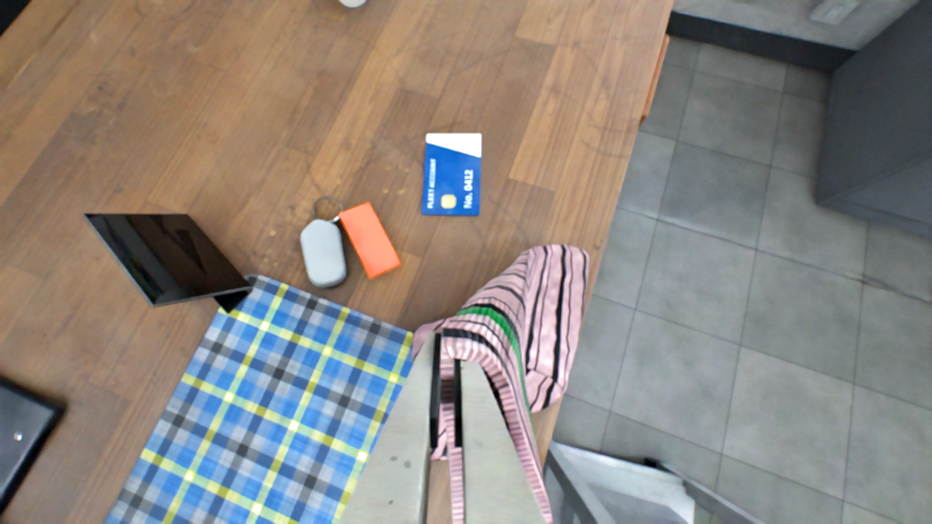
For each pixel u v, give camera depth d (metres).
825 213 1.261
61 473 0.296
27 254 0.351
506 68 0.383
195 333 0.322
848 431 1.078
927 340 1.135
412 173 0.355
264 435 0.294
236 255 0.340
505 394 0.101
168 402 0.307
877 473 1.046
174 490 0.286
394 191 0.350
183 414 0.301
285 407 0.299
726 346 1.159
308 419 0.296
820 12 1.220
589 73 0.376
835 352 1.139
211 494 0.284
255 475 0.286
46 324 0.331
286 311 0.321
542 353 0.275
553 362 0.276
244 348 0.314
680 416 1.111
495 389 0.197
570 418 1.125
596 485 0.882
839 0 1.172
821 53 1.360
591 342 1.183
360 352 0.308
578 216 0.334
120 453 0.298
